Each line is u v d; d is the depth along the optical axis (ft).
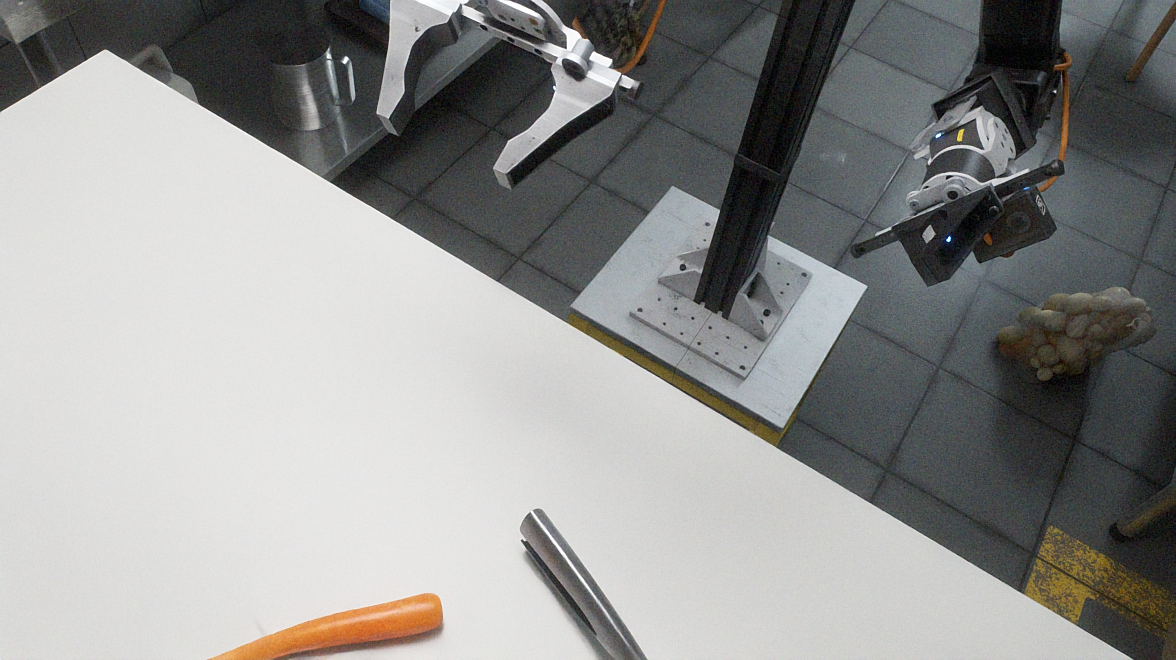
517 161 1.749
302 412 2.811
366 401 2.851
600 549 2.629
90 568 2.482
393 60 1.820
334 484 2.681
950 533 5.598
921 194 2.427
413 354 2.966
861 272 6.781
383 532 2.607
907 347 6.407
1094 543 5.636
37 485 2.607
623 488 2.747
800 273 4.655
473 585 2.538
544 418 2.866
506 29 1.848
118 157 3.366
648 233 4.776
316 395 2.849
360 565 2.546
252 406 2.809
